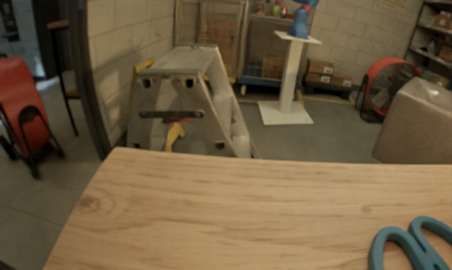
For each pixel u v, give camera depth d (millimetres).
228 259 60
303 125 1932
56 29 446
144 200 64
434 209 110
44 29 809
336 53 2792
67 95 691
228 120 763
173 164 85
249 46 2347
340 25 2579
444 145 1019
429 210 108
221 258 60
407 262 78
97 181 57
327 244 78
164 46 1418
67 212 487
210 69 830
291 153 1547
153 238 54
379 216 97
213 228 68
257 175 98
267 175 100
